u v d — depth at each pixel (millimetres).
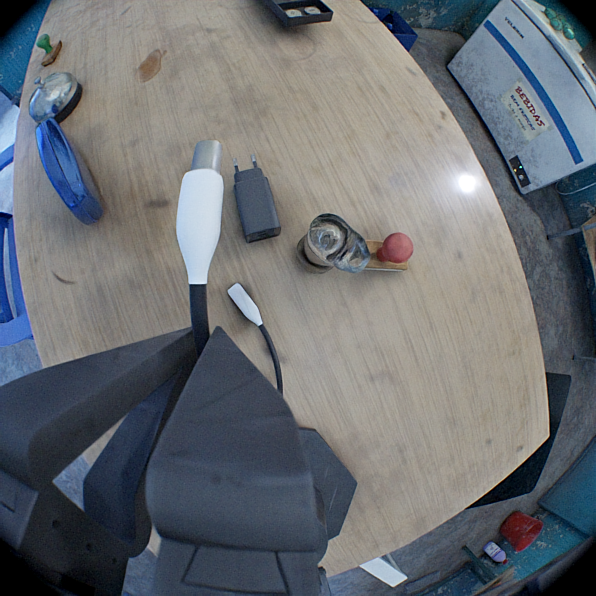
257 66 302
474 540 1231
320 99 308
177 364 81
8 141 1045
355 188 304
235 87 297
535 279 1358
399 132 316
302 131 302
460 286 312
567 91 702
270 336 285
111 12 283
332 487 273
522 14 625
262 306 286
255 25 307
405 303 303
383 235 304
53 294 259
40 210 261
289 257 292
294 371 286
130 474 55
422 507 292
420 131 320
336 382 290
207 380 54
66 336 259
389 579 516
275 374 284
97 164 273
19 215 256
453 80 1391
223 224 287
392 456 292
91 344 263
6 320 604
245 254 287
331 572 273
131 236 275
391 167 311
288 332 287
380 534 284
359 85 315
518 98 1011
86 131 273
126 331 269
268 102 300
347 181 304
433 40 1412
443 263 311
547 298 1365
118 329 268
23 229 256
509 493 1272
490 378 311
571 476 1274
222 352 71
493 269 320
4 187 1039
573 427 1372
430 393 301
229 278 284
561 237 1418
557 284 1385
